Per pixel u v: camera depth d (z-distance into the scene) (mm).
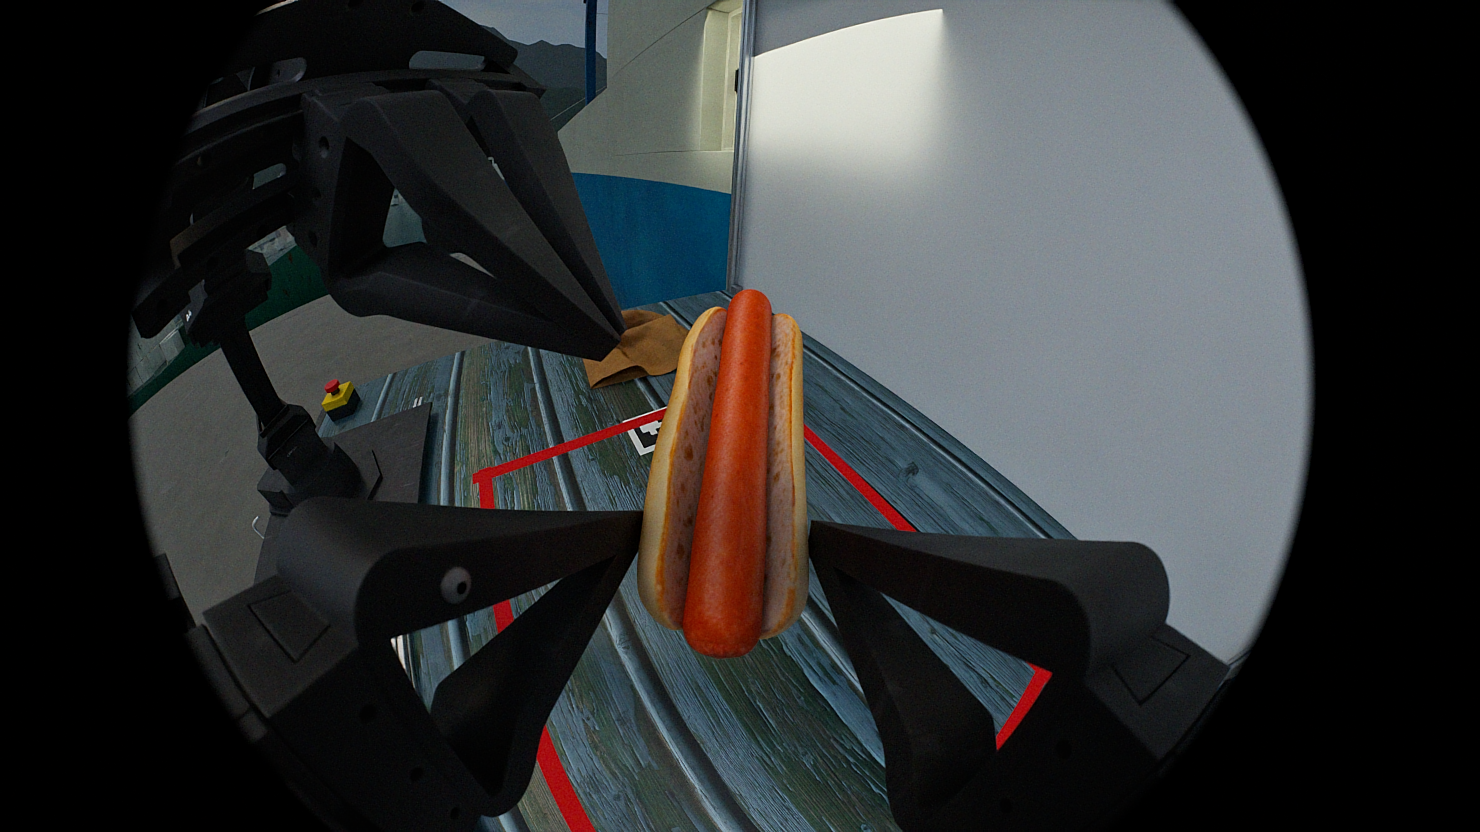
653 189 1677
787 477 96
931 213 500
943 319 549
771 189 823
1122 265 260
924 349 602
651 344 728
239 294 104
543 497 447
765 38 619
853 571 61
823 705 256
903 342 641
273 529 249
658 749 217
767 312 131
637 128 1644
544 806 147
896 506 464
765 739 230
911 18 346
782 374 122
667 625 68
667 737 228
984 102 337
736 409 102
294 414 257
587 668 276
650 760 207
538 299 68
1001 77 293
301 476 273
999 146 353
